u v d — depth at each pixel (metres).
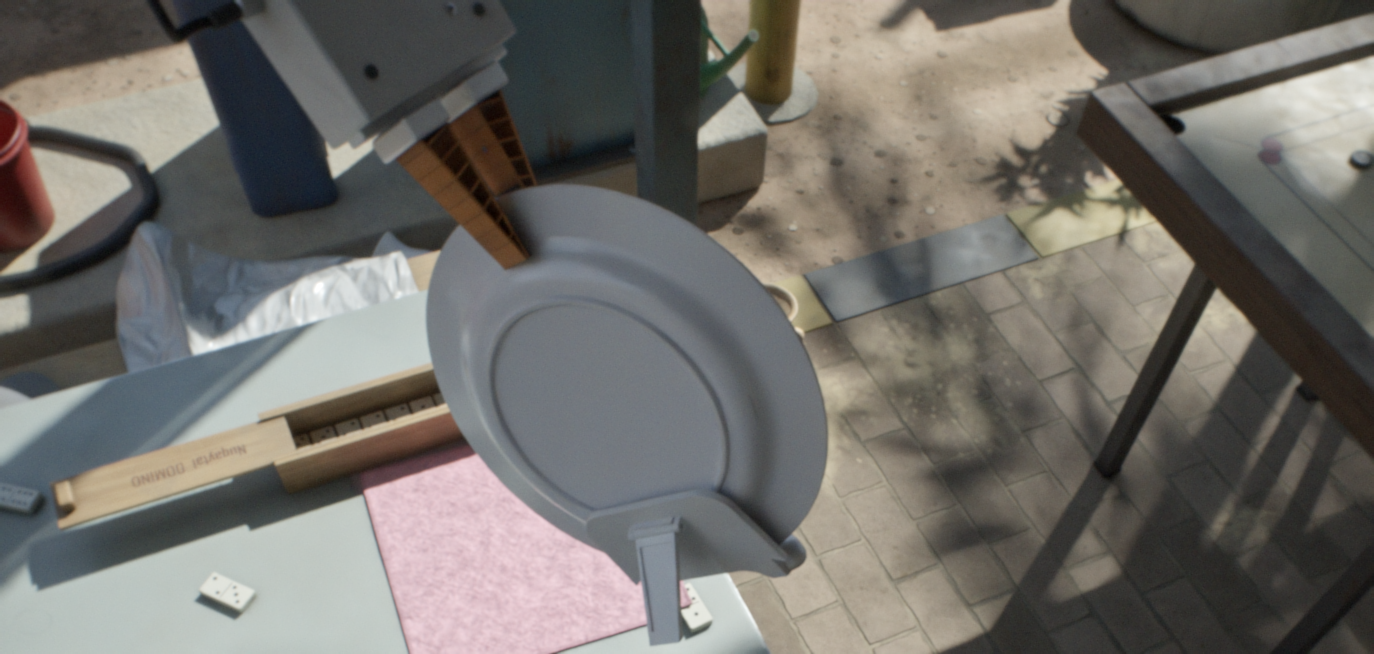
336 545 1.129
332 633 1.080
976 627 2.000
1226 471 2.198
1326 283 1.463
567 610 1.101
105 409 1.200
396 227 2.221
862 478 2.151
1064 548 2.092
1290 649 1.875
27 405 1.198
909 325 2.353
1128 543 2.104
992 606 2.023
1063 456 2.199
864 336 2.332
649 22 1.645
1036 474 2.174
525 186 0.604
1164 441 2.229
